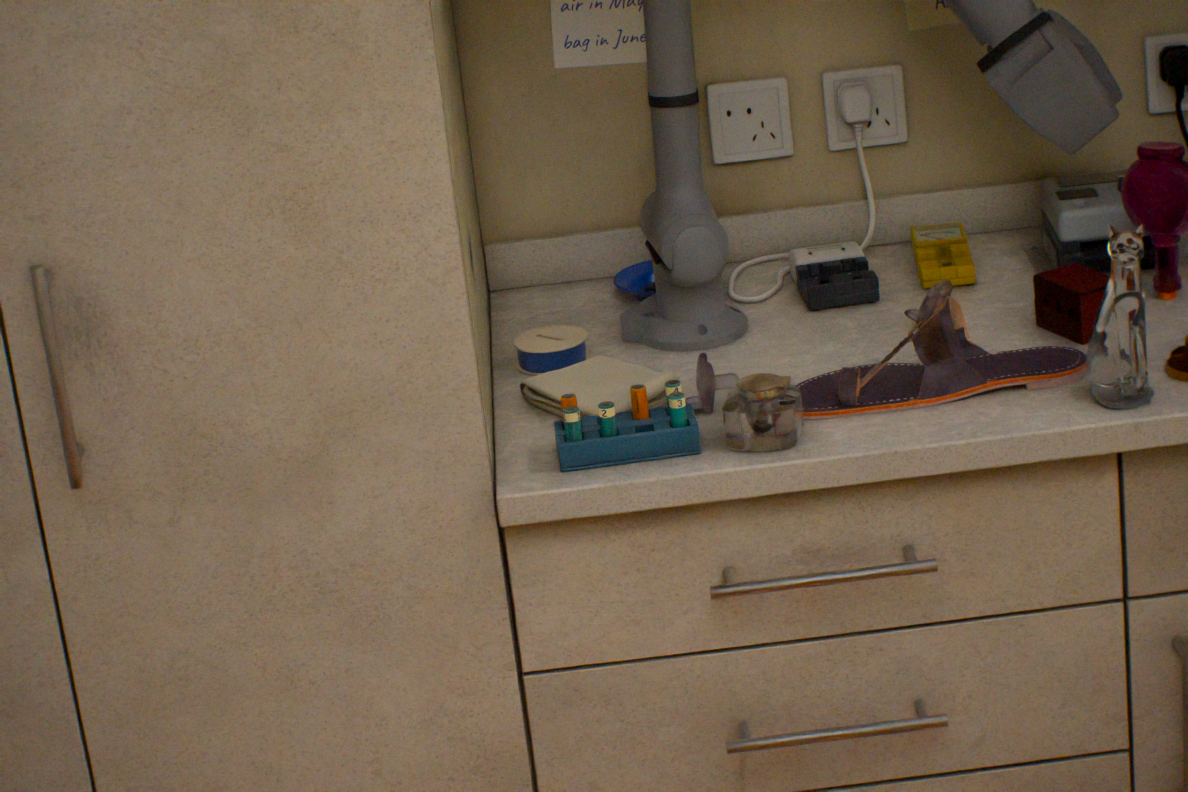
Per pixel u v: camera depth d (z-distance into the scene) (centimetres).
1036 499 250.1
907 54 292.0
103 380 243.4
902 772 259.1
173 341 242.4
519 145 294.1
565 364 272.4
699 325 275.1
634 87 292.3
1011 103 267.7
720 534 250.2
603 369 267.4
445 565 250.4
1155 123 295.3
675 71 267.8
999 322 271.8
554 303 292.3
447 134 239.0
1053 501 250.2
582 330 275.6
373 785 257.8
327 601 251.3
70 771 256.4
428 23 233.6
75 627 251.4
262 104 235.5
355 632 252.4
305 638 252.4
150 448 245.7
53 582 251.4
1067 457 246.1
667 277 272.3
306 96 235.4
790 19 290.3
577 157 294.7
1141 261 280.1
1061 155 296.3
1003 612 253.8
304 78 234.8
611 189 296.0
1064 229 279.6
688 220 269.8
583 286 296.4
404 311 242.1
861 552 251.3
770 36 290.9
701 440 252.4
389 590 251.1
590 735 256.7
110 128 235.7
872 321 276.2
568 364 272.6
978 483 249.4
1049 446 245.7
